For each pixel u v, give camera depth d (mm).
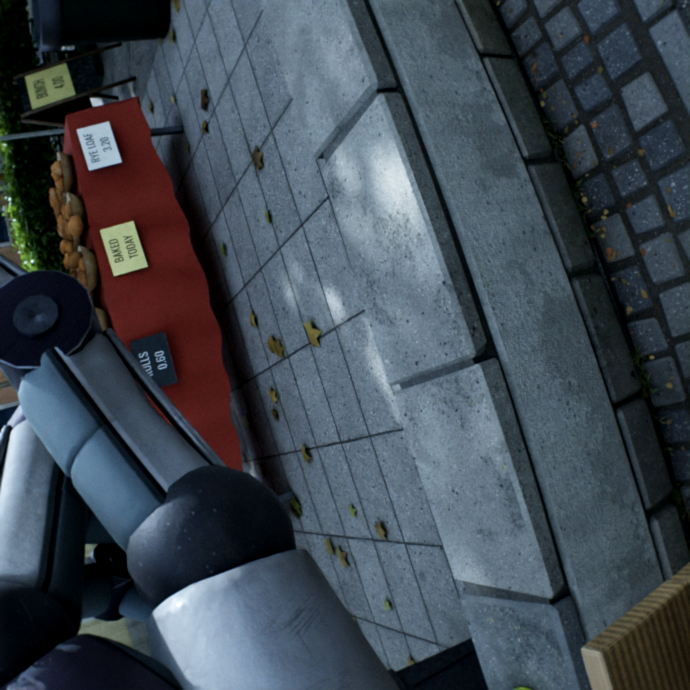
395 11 1399
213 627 63
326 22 1398
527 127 1492
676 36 1171
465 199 1336
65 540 76
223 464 85
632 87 1296
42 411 79
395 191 1331
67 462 78
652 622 219
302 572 72
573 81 1434
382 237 1413
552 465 1263
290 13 1530
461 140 1378
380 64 1322
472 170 1369
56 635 60
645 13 1214
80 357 83
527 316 1331
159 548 70
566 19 1393
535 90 1540
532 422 1266
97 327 88
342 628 69
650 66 1248
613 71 1326
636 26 1249
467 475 1333
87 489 77
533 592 1216
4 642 56
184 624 64
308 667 61
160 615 67
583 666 1169
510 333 1297
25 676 54
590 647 211
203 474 77
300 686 60
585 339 1398
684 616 227
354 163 1442
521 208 1409
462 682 2115
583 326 1405
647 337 1418
